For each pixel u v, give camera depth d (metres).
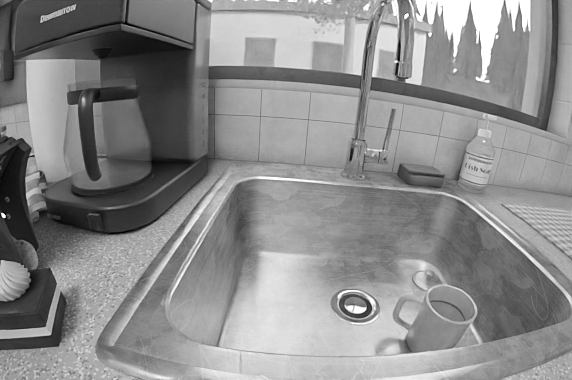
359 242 0.549
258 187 0.516
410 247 0.550
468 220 0.450
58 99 0.377
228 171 0.524
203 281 0.297
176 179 0.374
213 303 0.331
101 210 0.267
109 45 0.255
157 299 0.201
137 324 0.172
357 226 0.537
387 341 0.357
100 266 0.229
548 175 0.583
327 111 0.565
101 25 0.191
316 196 0.519
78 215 0.271
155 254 0.262
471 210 0.444
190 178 0.425
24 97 0.562
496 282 0.341
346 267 0.535
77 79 0.549
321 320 0.399
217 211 0.366
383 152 0.519
